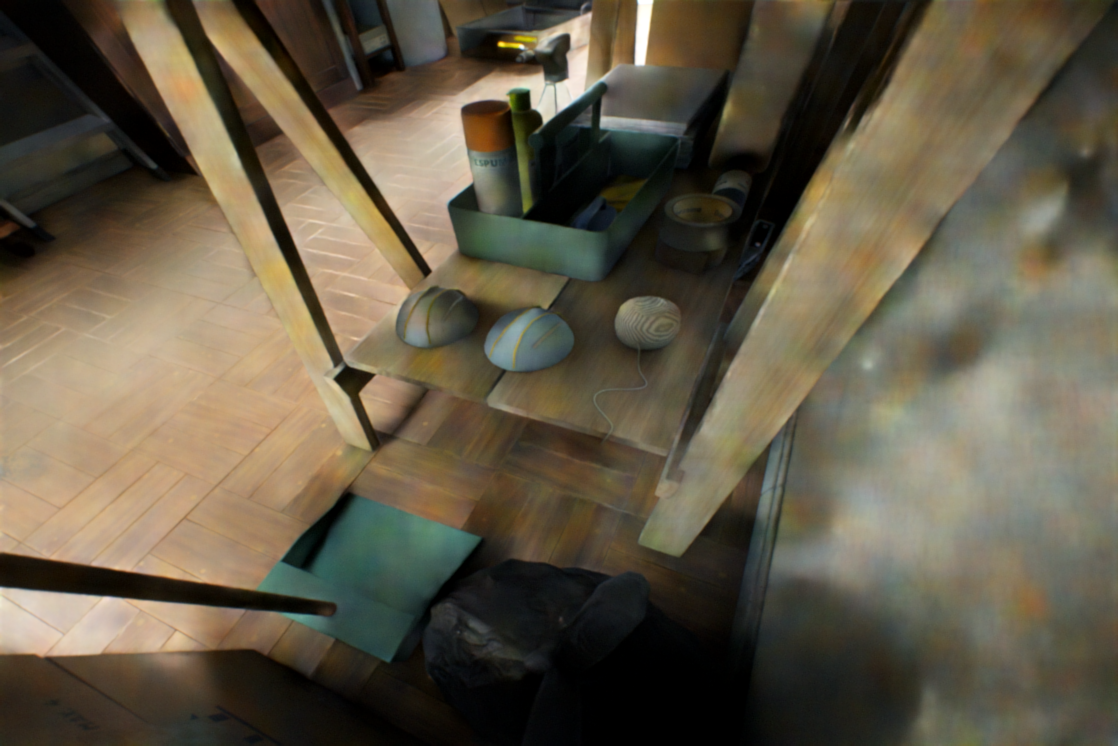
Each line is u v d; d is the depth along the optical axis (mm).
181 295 1145
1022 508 250
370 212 609
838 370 625
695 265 672
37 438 874
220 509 752
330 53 1861
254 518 738
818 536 482
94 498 781
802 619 444
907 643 294
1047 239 317
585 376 571
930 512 323
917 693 270
